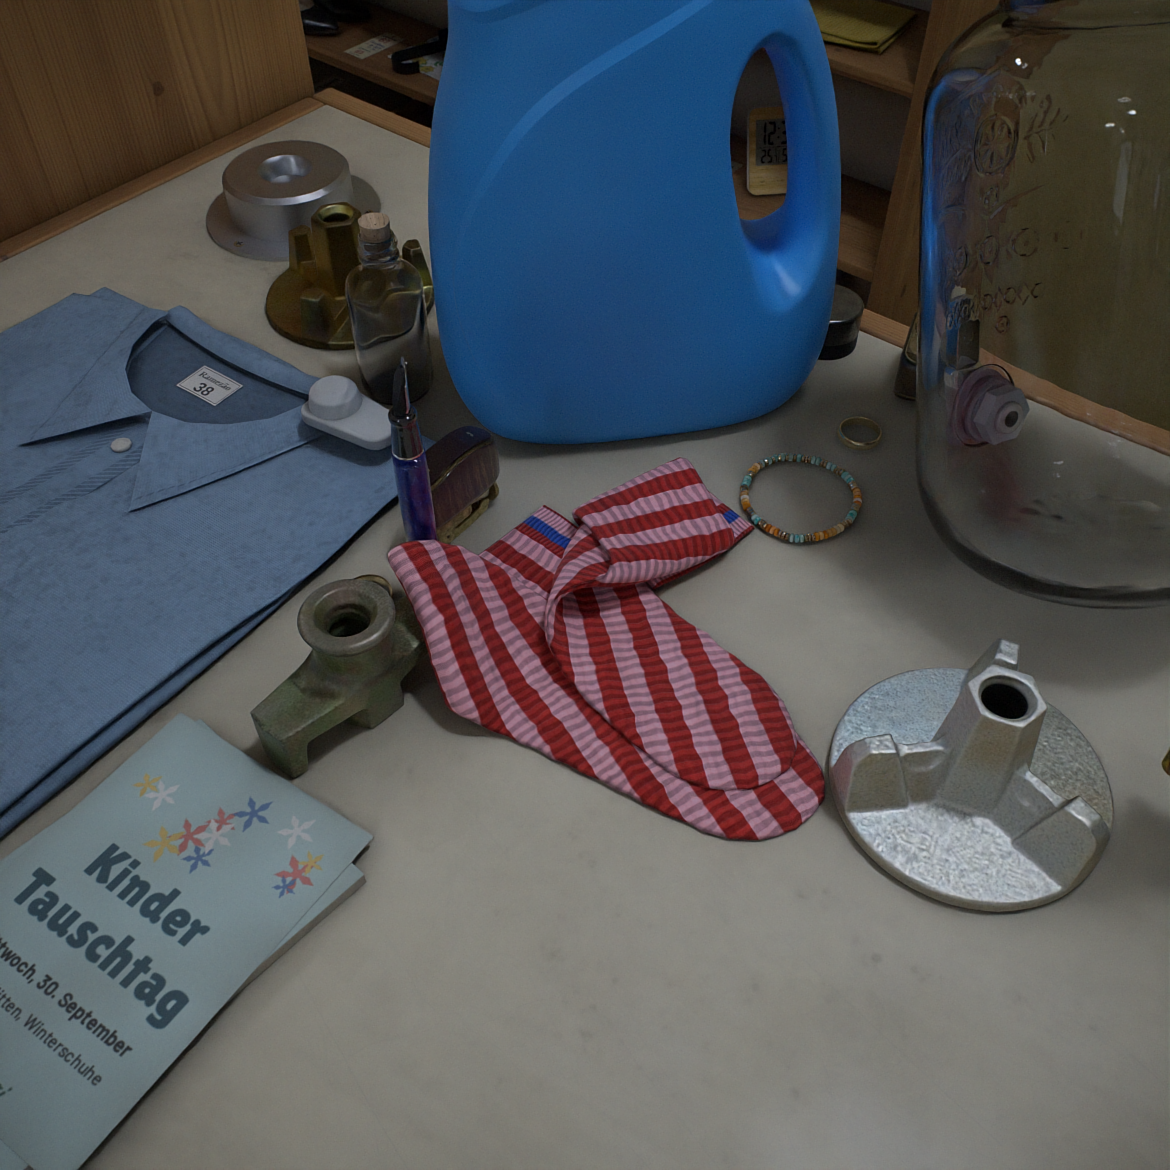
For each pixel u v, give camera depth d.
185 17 0.753
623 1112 0.376
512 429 0.583
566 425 0.577
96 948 0.406
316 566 0.527
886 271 1.614
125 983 0.397
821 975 0.407
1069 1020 0.397
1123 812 0.452
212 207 0.748
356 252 0.647
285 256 0.709
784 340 0.569
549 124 0.460
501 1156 0.367
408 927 0.419
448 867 0.435
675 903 0.425
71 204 0.751
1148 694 0.491
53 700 0.466
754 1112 0.376
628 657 0.493
